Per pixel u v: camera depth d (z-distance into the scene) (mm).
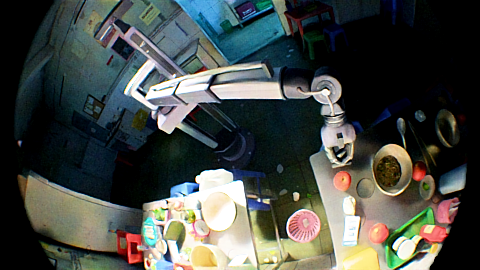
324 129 338
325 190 467
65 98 1707
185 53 1732
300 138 1275
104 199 2941
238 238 541
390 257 204
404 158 303
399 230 226
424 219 175
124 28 490
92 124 2654
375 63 1097
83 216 760
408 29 851
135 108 2681
